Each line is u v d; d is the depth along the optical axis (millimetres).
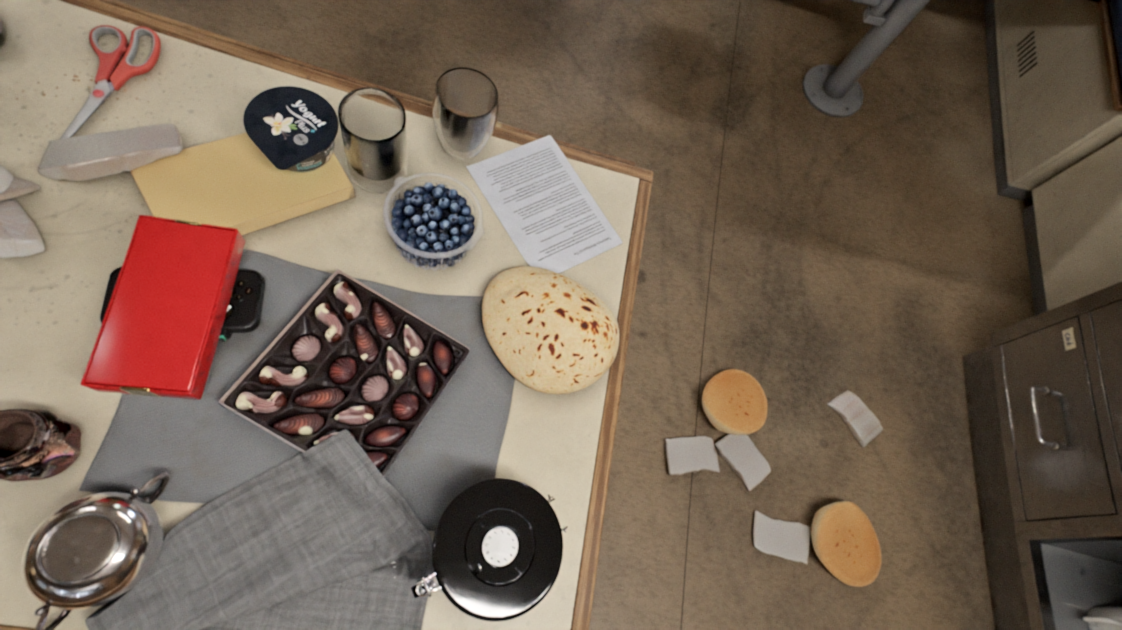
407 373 817
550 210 963
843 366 1851
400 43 1961
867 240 2042
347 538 736
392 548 733
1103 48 1977
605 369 841
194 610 684
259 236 856
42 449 661
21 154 835
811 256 1977
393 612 723
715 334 1807
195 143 887
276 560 712
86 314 779
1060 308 1625
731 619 1527
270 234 860
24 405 733
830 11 2402
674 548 1560
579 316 821
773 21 2328
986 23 2522
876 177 2149
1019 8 2350
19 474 673
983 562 1712
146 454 735
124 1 1816
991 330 2001
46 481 710
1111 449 1433
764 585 1572
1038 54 2202
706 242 1920
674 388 1718
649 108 2070
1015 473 1626
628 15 2200
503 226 936
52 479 712
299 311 826
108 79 887
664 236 1898
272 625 698
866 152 2182
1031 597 1523
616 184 1006
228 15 1869
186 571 700
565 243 947
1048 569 1540
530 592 647
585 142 1968
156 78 911
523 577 650
